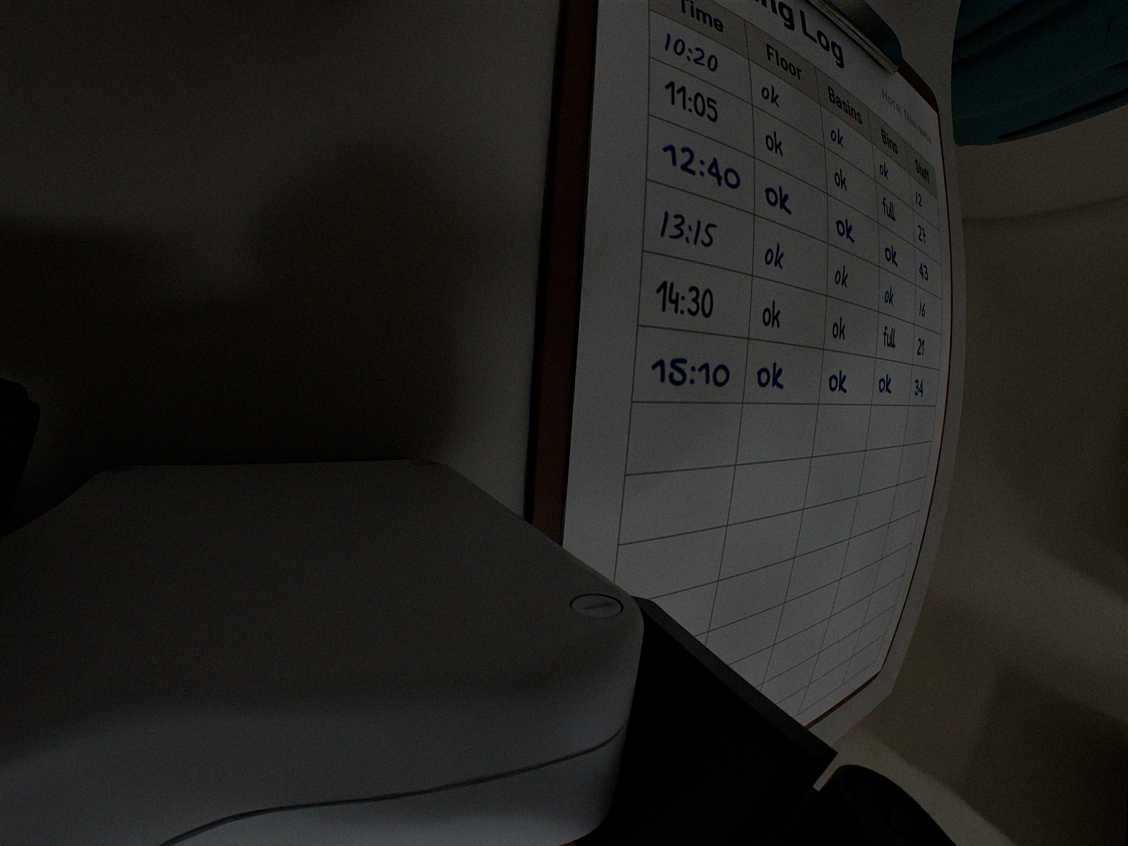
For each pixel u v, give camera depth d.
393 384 0.098
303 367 0.090
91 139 0.063
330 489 0.075
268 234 0.083
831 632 0.186
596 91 0.104
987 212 0.792
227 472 0.078
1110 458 0.683
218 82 0.071
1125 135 0.497
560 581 0.052
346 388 0.094
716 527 0.139
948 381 0.217
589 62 0.103
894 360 0.178
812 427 0.155
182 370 0.079
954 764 0.892
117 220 0.067
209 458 0.083
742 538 0.146
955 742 0.892
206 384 0.081
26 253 0.061
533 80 0.101
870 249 0.162
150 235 0.071
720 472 0.137
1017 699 0.798
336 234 0.089
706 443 0.133
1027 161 0.548
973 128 0.394
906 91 0.176
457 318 0.102
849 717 0.236
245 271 0.082
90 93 0.062
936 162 0.194
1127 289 0.661
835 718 0.224
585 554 0.120
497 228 0.103
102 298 0.068
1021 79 0.303
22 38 0.059
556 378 0.111
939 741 0.923
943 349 0.206
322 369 0.092
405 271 0.096
